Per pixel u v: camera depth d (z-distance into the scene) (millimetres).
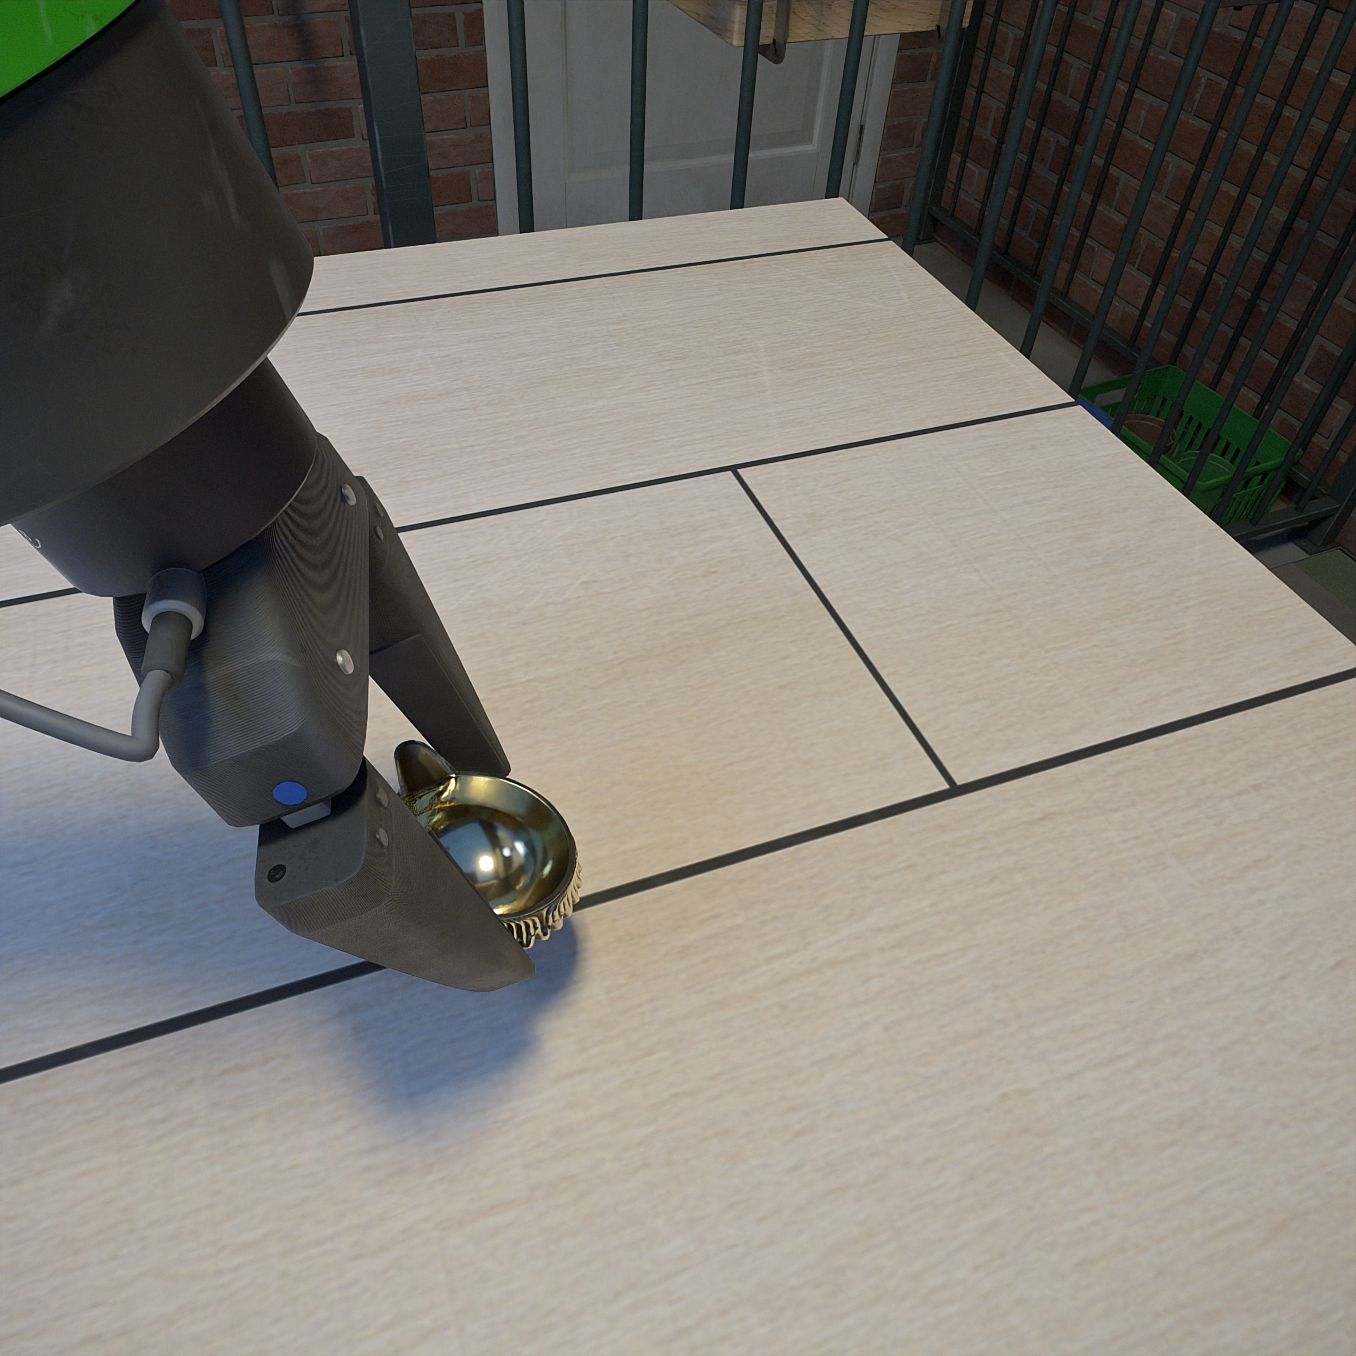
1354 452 1852
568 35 2191
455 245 802
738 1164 348
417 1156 345
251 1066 363
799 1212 338
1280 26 1149
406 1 793
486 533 567
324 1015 377
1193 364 1488
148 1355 304
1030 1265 331
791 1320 317
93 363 166
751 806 449
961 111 2604
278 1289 317
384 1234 328
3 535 548
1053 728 488
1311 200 1857
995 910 419
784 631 525
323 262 773
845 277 795
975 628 533
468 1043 372
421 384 665
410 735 468
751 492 603
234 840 426
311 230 2218
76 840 422
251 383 211
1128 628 538
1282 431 2022
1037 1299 324
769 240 833
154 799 438
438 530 567
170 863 417
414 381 668
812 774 463
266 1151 344
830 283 787
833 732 480
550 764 460
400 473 600
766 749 471
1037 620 539
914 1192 344
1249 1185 351
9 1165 337
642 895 417
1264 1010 395
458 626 517
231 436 206
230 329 180
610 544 565
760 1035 379
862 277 796
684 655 510
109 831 426
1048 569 568
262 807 224
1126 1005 394
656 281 777
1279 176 1303
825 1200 341
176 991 380
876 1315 319
